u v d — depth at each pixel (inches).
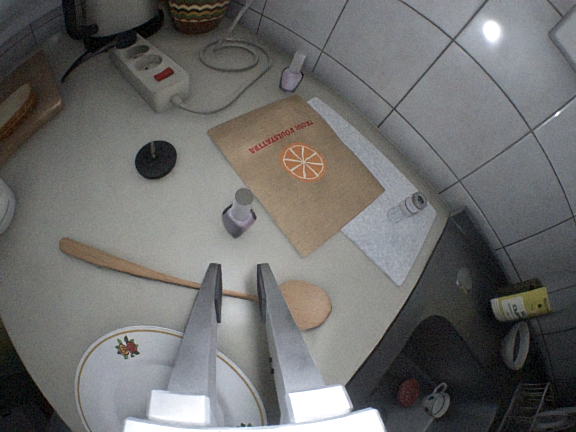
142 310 7.75
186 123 10.99
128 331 6.62
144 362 6.75
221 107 11.44
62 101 8.91
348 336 9.60
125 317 7.42
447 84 9.57
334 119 13.64
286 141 11.81
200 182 10.17
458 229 13.90
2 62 6.83
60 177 8.12
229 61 13.44
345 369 9.03
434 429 13.36
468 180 12.08
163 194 9.52
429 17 7.61
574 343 8.25
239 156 10.90
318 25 12.01
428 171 13.97
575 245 7.28
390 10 8.65
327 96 14.46
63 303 6.60
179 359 2.85
